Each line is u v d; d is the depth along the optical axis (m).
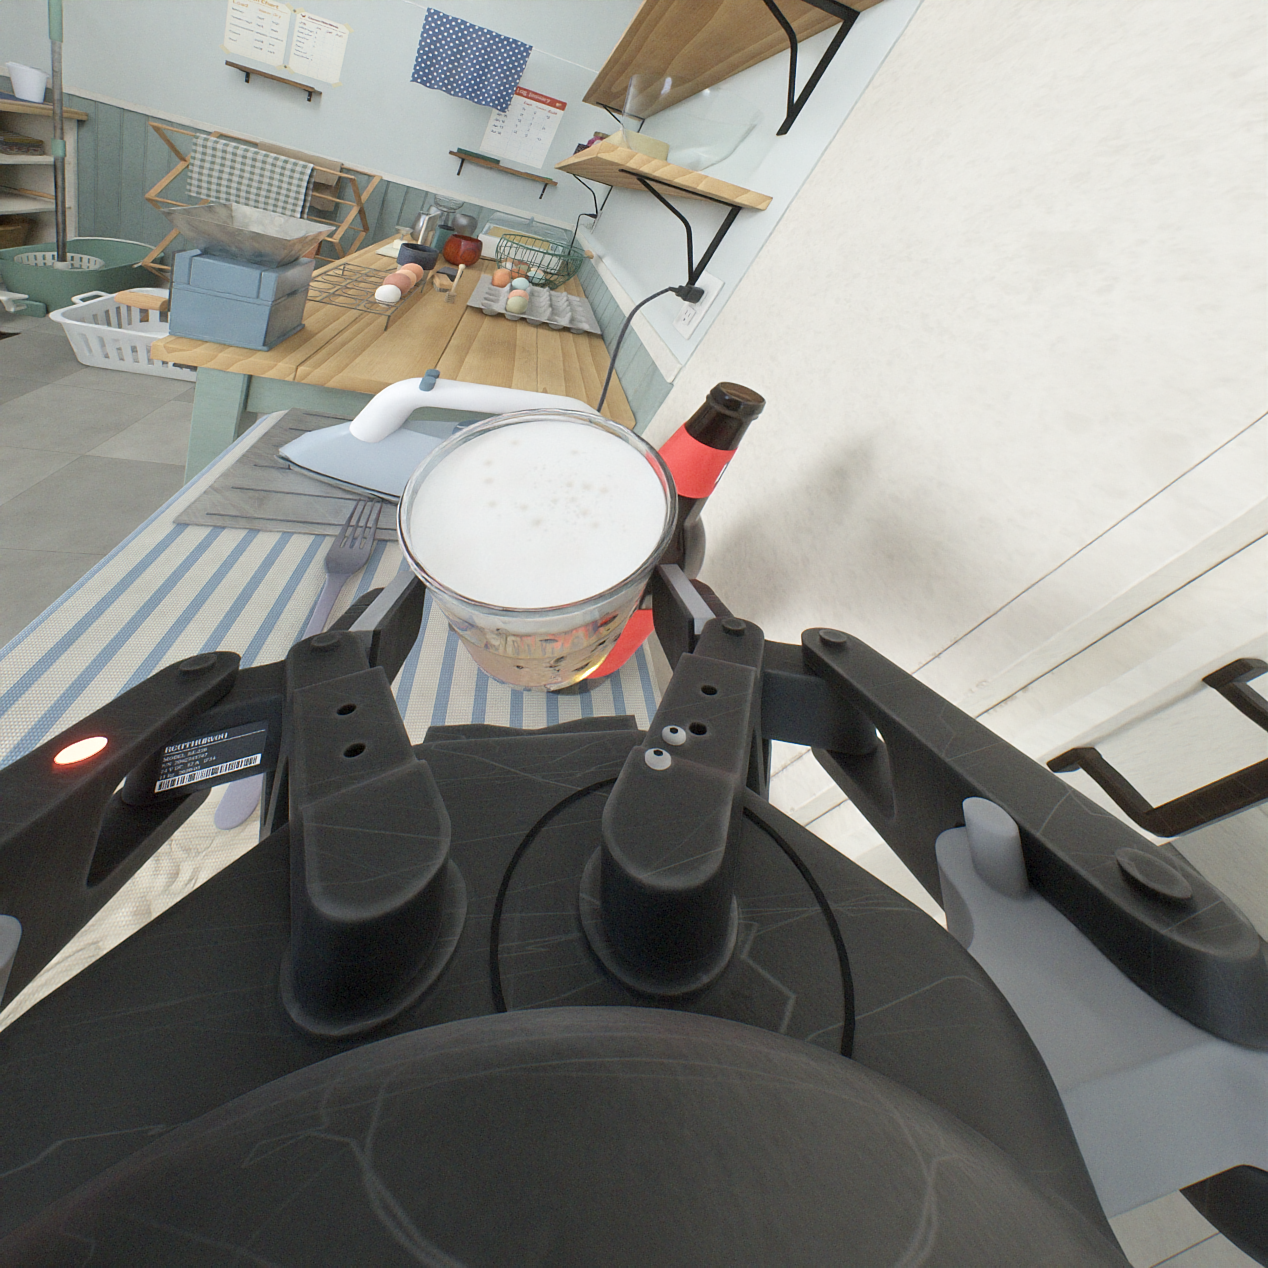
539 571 0.117
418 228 1.370
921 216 0.339
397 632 0.106
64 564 0.904
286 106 1.837
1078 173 0.252
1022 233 0.267
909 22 0.438
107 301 1.545
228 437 0.620
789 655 0.093
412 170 2.014
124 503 1.062
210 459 0.634
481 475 0.144
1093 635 0.197
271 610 0.282
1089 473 0.202
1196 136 0.211
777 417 0.401
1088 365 0.217
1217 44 0.217
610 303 1.065
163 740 0.067
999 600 0.215
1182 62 0.227
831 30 0.570
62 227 1.626
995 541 0.224
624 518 0.133
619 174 0.724
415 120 1.921
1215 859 0.946
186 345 0.527
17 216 1.834
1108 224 0.230
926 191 0.343
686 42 0.764
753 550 0.369
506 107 1.692
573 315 1.047
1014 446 0.232
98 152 1.830
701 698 0.067
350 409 0.635
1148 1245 0.542
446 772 0.059
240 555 0.310
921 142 0.366
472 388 0.382
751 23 0.627
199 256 0.504
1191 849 0.974
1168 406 0.188
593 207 1.897
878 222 0.377
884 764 0.079
